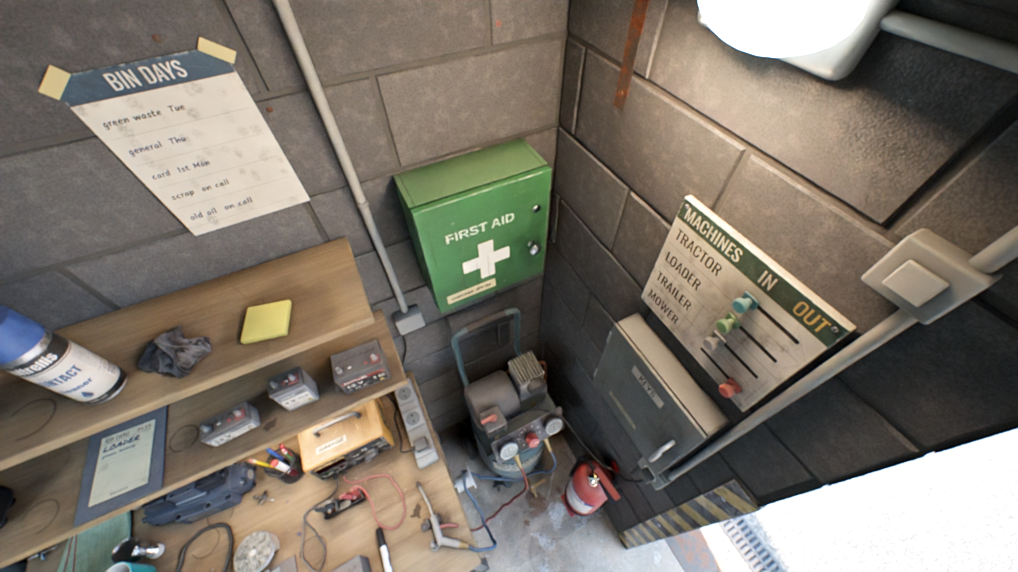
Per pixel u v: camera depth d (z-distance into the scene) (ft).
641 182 2.444
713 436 2.723
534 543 5.639
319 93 2.081
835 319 1.593
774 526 5.767
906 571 5.427
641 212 2.549
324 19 1.929
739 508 2.722
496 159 2.820
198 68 1.828
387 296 3.585
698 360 2.487
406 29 2.127
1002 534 5.697
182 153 2.038
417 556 3.494
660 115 2.108
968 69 1.064
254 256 2.663
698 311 2.320
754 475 2.480
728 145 1.804
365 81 2.214
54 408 2.064
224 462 2.798
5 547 2.483
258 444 2.872
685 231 2.179
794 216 1.643
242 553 3.402
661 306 2.637
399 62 2.228
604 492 4.348
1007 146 1.052
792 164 1.574
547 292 4.723
